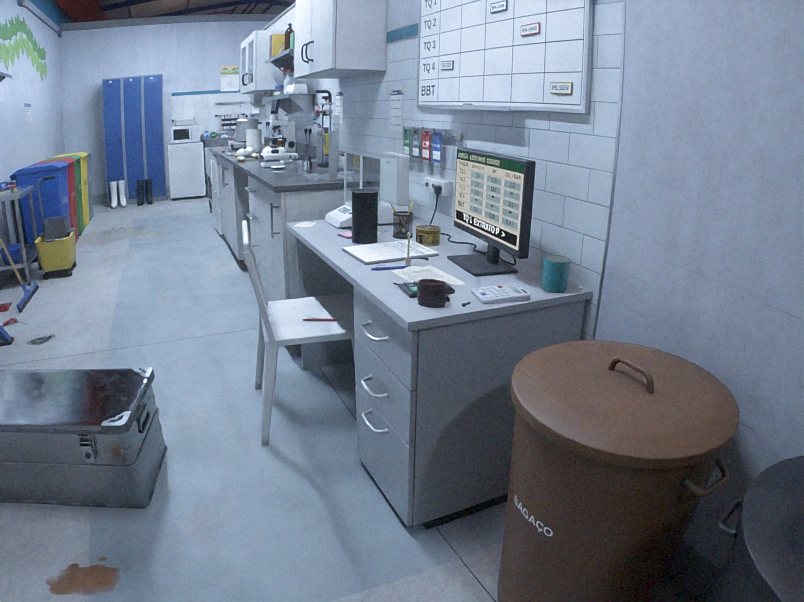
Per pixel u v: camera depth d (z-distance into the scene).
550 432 0.946
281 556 1.449
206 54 7.414
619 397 1.011
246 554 1.441
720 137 1.077
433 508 1.572
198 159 7.390
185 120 7.371
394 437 1.534
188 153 7.290
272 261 2.751
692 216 1.195
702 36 1.052
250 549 1.463
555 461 0.970
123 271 4.071
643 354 1.207
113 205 6.889
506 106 1.682
